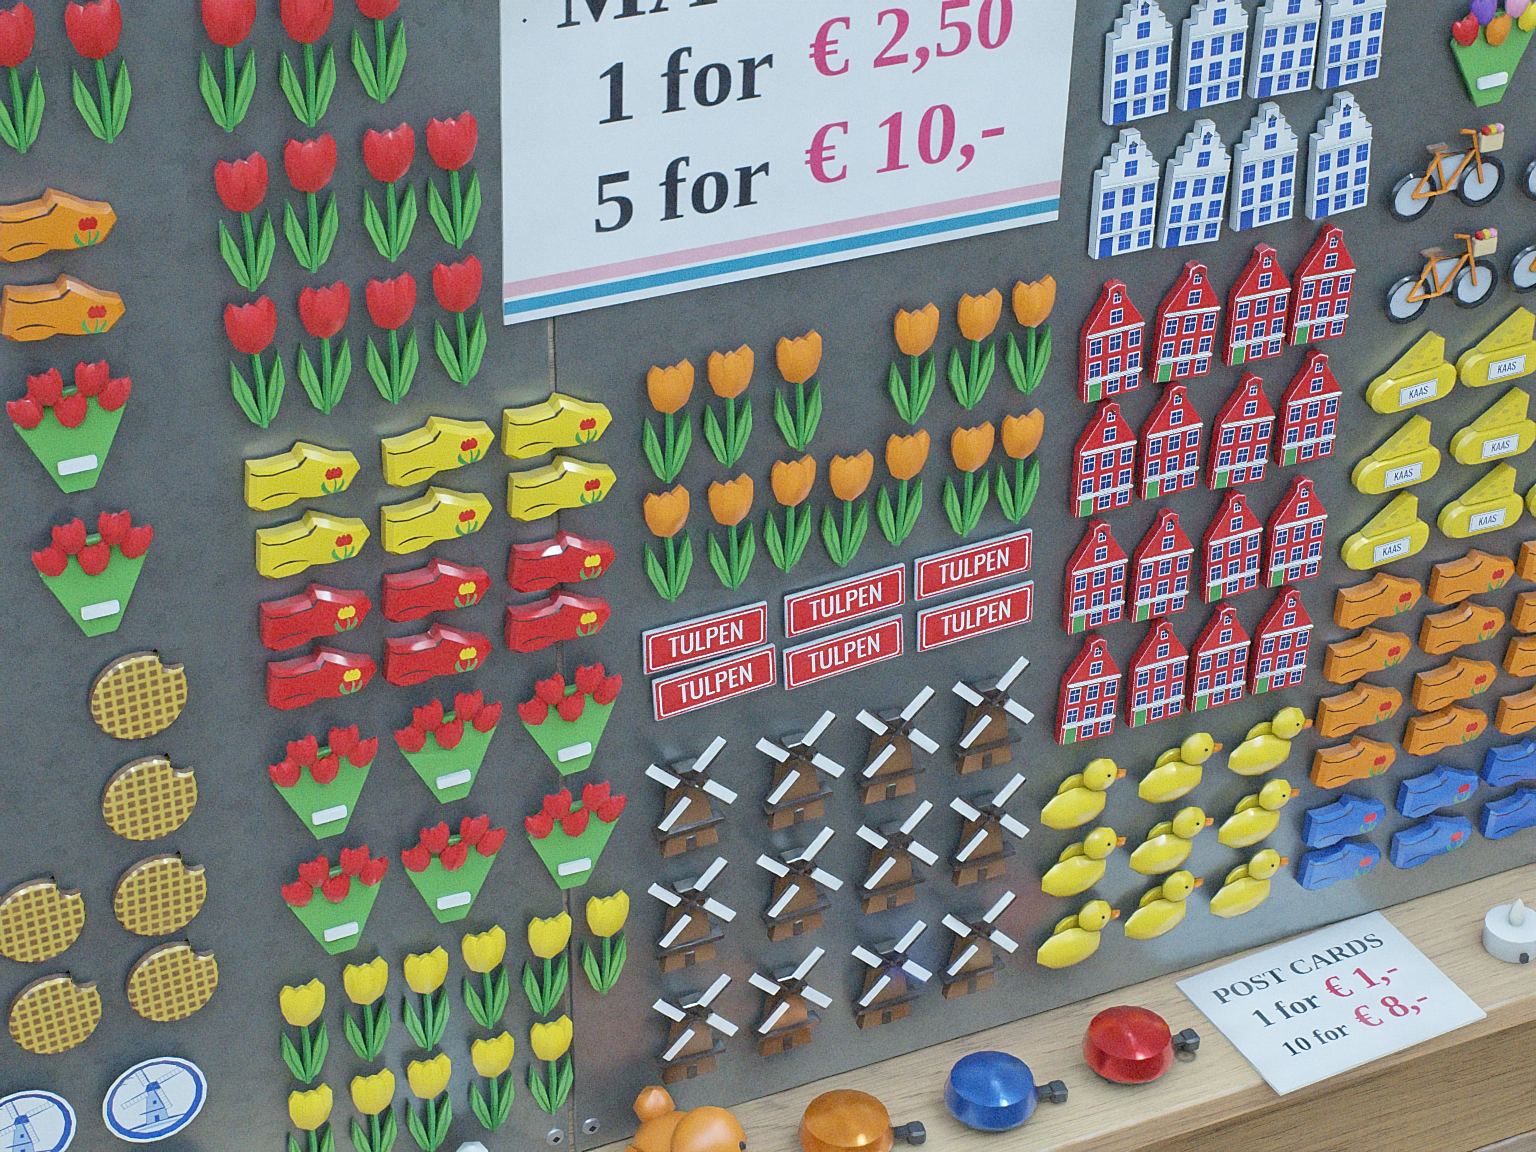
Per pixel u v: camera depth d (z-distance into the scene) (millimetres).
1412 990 2098
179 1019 1797
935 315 1757
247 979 1803
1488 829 2151
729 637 1816
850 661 1861
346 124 1568
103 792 1699
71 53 1493
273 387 1616
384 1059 1873
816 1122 1956
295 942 1804
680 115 1638
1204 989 2097
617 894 1874
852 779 1913
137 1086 1800
